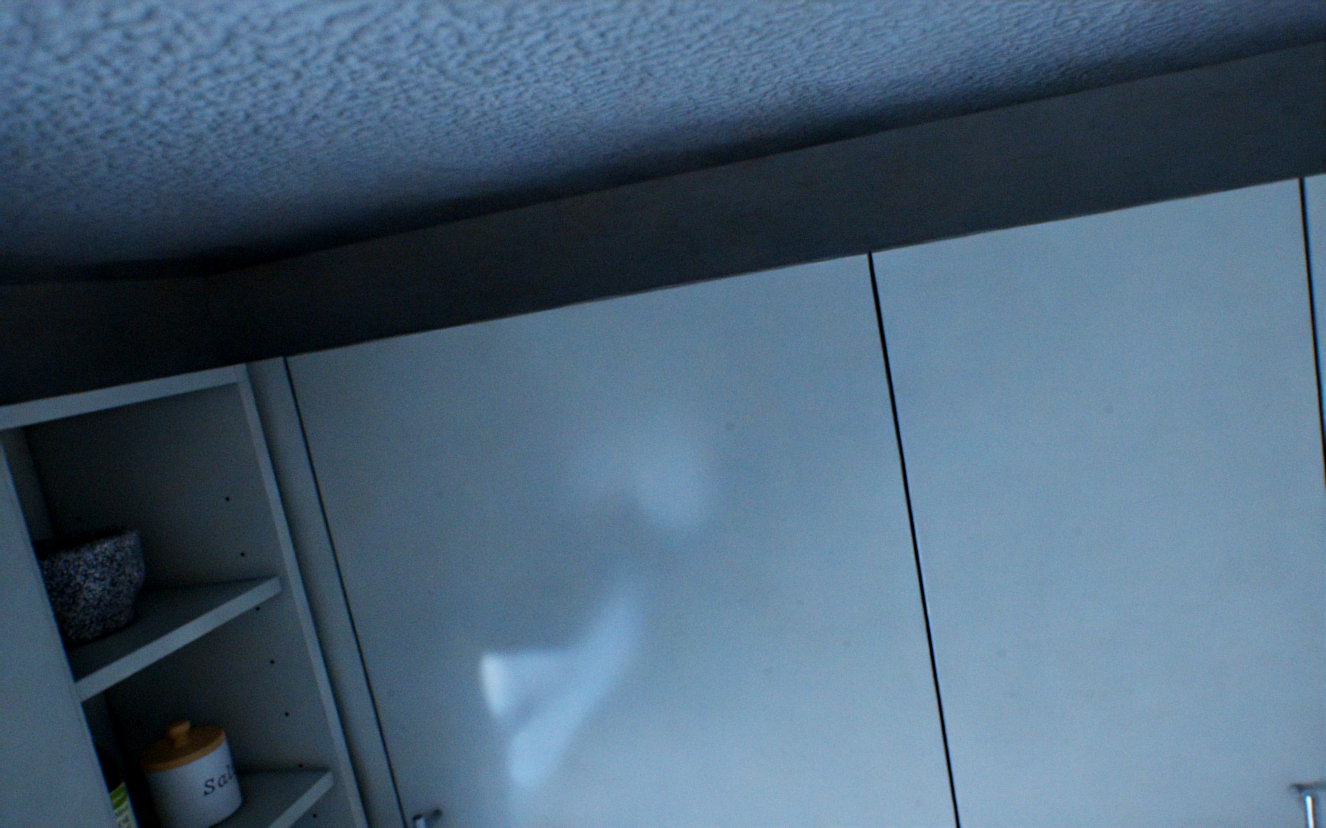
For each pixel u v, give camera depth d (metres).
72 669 0.777
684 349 0.867
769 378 0.854
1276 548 0.781
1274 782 0.819
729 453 0.876
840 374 0.838
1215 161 1.027
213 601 0.922
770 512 0.878
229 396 0.956
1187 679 0.819
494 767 1.006
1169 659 0.819
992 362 0.806
